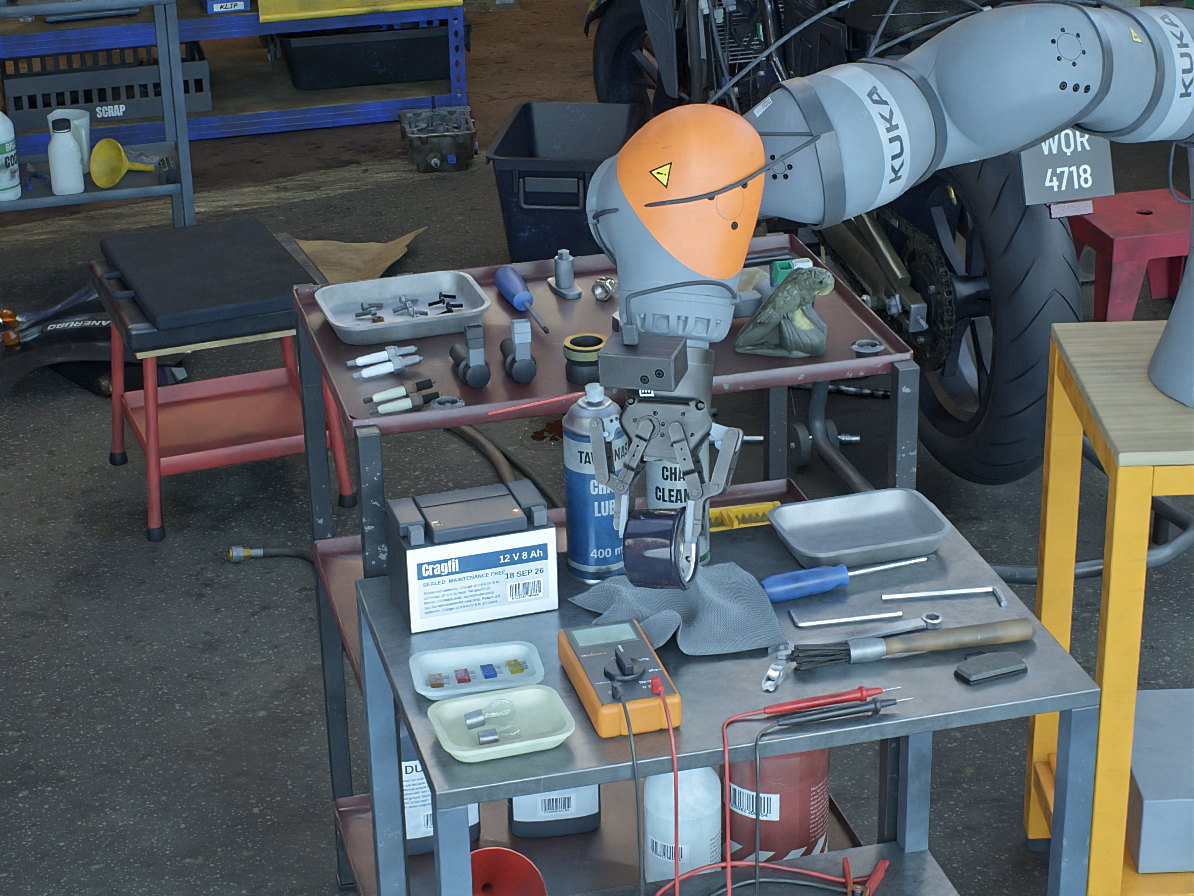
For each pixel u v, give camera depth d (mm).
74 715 3584
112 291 4040
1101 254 4703
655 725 2212
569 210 5090
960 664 2297
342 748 3082
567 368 2596
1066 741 2293
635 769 2169
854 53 4228
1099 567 3739
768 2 4480
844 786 3363
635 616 2387
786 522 2575
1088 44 2320
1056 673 2297
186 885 3180
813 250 4625
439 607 2392
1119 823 2788
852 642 2315
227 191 5802
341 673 3040
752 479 4272
